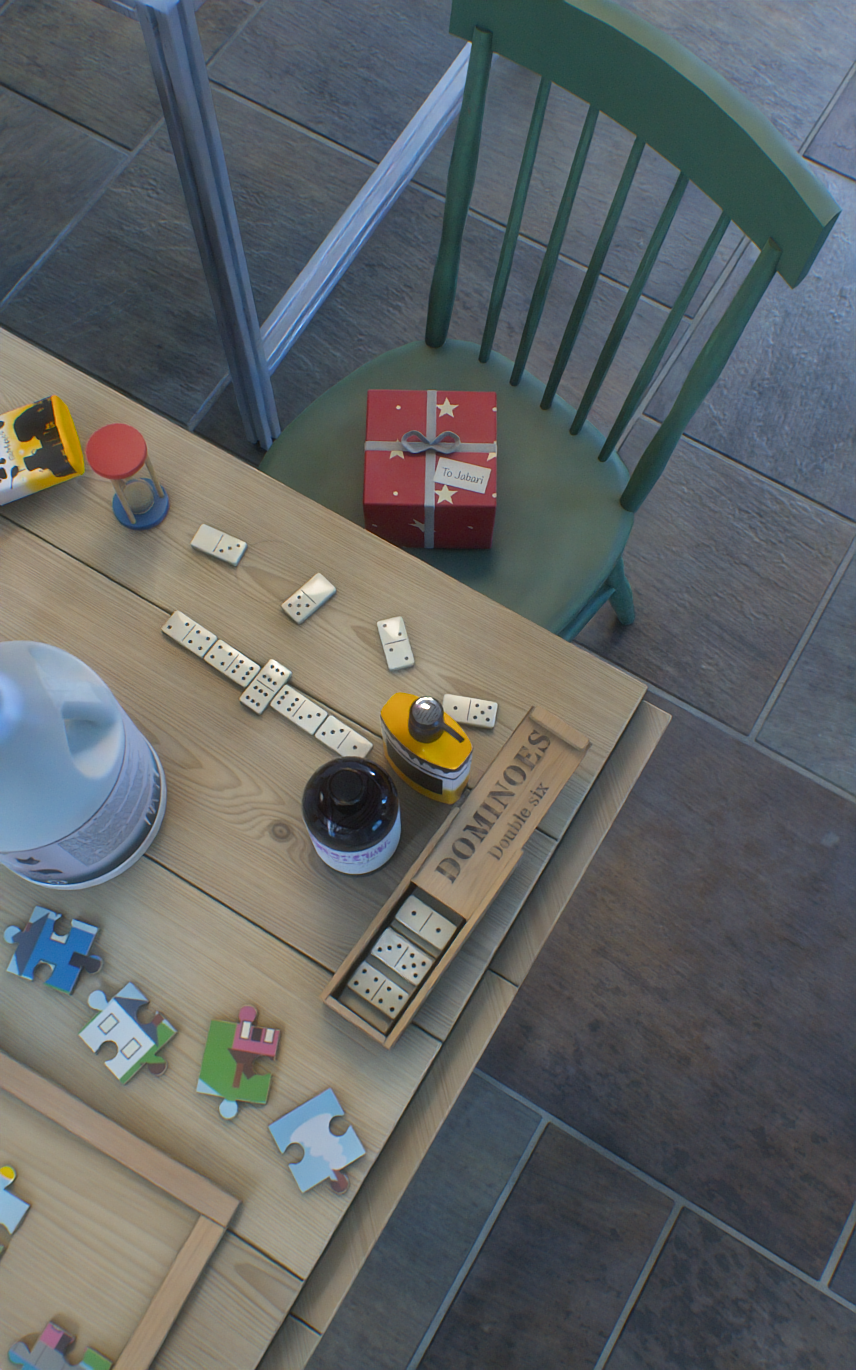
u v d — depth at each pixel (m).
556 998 1.746
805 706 1.893
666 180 2.226
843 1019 1.739
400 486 1.386
